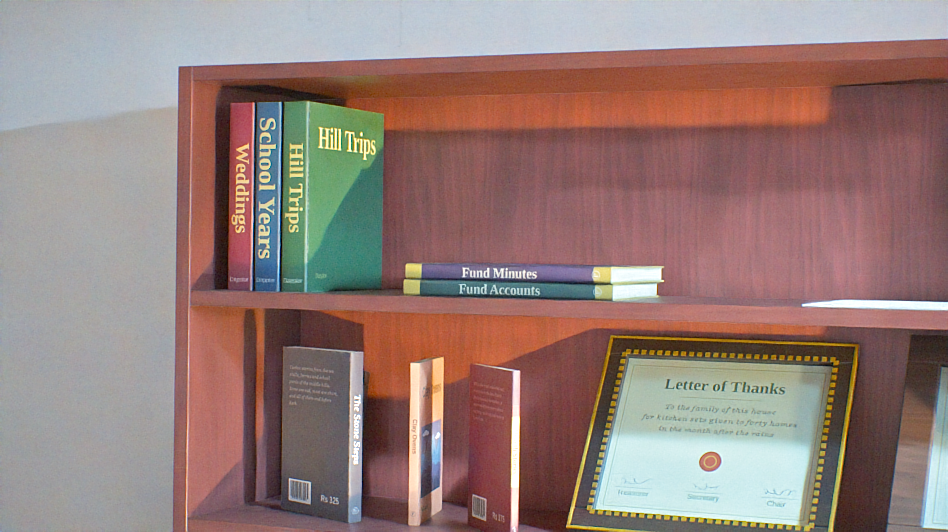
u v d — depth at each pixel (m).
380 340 2.641
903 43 2.002
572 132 2.510
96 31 2.882
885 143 2.325
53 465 2.921
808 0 2.388
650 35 2.483
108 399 2.874
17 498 2.953
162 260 2.829
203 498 2.448
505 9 2.576
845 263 2.347
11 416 2.957
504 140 2.555
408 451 2.621
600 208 2.493
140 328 2.848
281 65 2.345
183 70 2.409
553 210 2.523
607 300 2.202
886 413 2.325
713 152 2.423
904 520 2.147
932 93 2.299
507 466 2.261
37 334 2.934
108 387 2.874
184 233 2.409
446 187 2.594
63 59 2.910
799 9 2.394
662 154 2.454
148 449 2.842
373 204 2.573
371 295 2.290
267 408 2.609
